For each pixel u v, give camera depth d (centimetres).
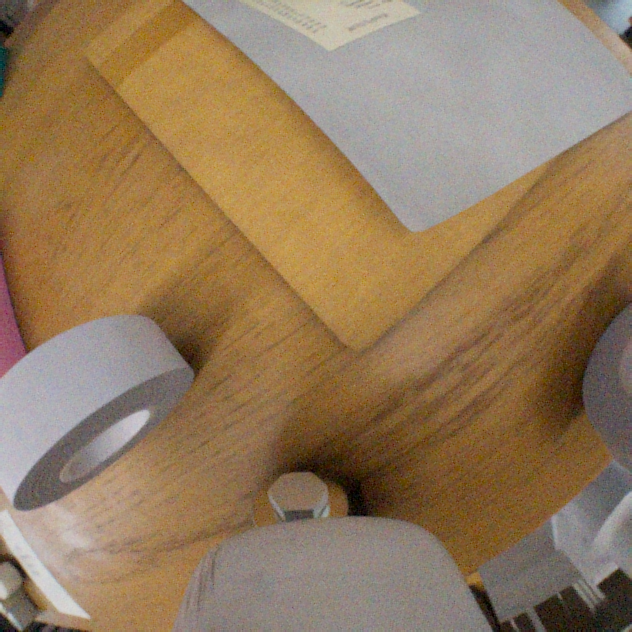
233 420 9.8
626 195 7.9
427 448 9.2
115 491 10.7
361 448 9.4
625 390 5.8
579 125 7.7
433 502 9.2
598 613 33.2
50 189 10.8
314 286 9.0
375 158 7.8
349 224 8.9
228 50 9.2
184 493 10.2
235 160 9.2
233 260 9.7
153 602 11.0
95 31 10.7
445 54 8.2
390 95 8.5
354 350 8.9
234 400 9.8
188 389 10.0
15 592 13.2
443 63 8.3
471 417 9.0
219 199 9.3
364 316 8.9
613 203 8.1
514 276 8.8
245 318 9.7
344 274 8.9
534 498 8.7
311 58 8.6
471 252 8.9
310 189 9.0
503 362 8.9
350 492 8.7
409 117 8.5
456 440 9.1
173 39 9.5
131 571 11.0
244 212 9.2
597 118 7.5
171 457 10.2
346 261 8.9
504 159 8.2
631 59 7.1
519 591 21.5
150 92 9.6
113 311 10.3
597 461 8.3
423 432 9.2
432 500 9.2
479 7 7.9
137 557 10.8
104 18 10.7
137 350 5.8
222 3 9.0
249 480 9.8
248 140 9.1
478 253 8.9
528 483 8.8
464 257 8.9
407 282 8.7
